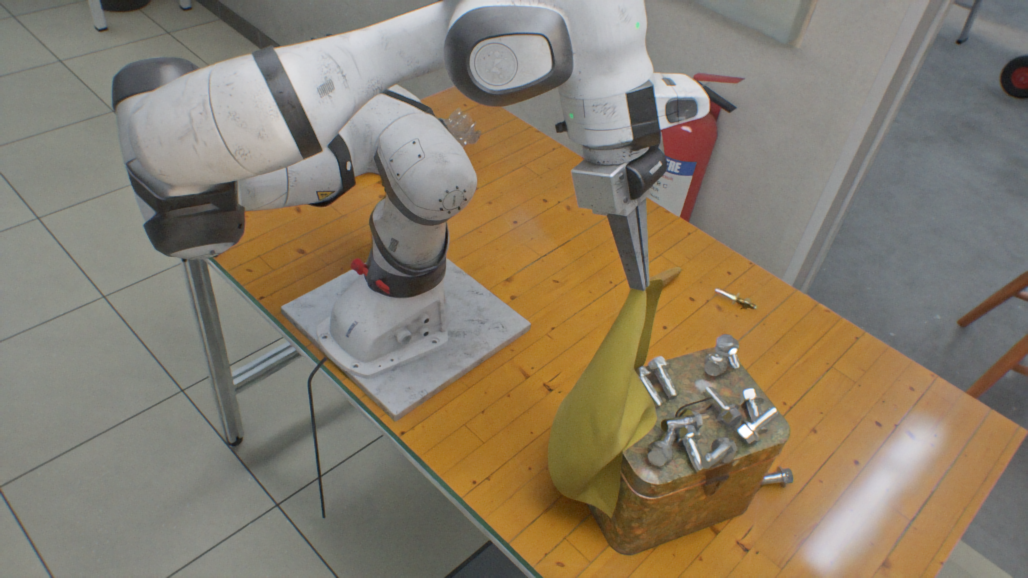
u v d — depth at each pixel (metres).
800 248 1.907
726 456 0.988
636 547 1.077
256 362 1.933
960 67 4.003
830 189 1.782
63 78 3.124
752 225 1.978
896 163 3.297
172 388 2.123
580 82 0.704
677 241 1.588
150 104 0.746
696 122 1.812
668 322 1.420
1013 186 3.259
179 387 2.127
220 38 3.472
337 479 1.976
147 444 1.994
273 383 2.168
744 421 1.013
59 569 1.750
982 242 2.961
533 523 1.108
